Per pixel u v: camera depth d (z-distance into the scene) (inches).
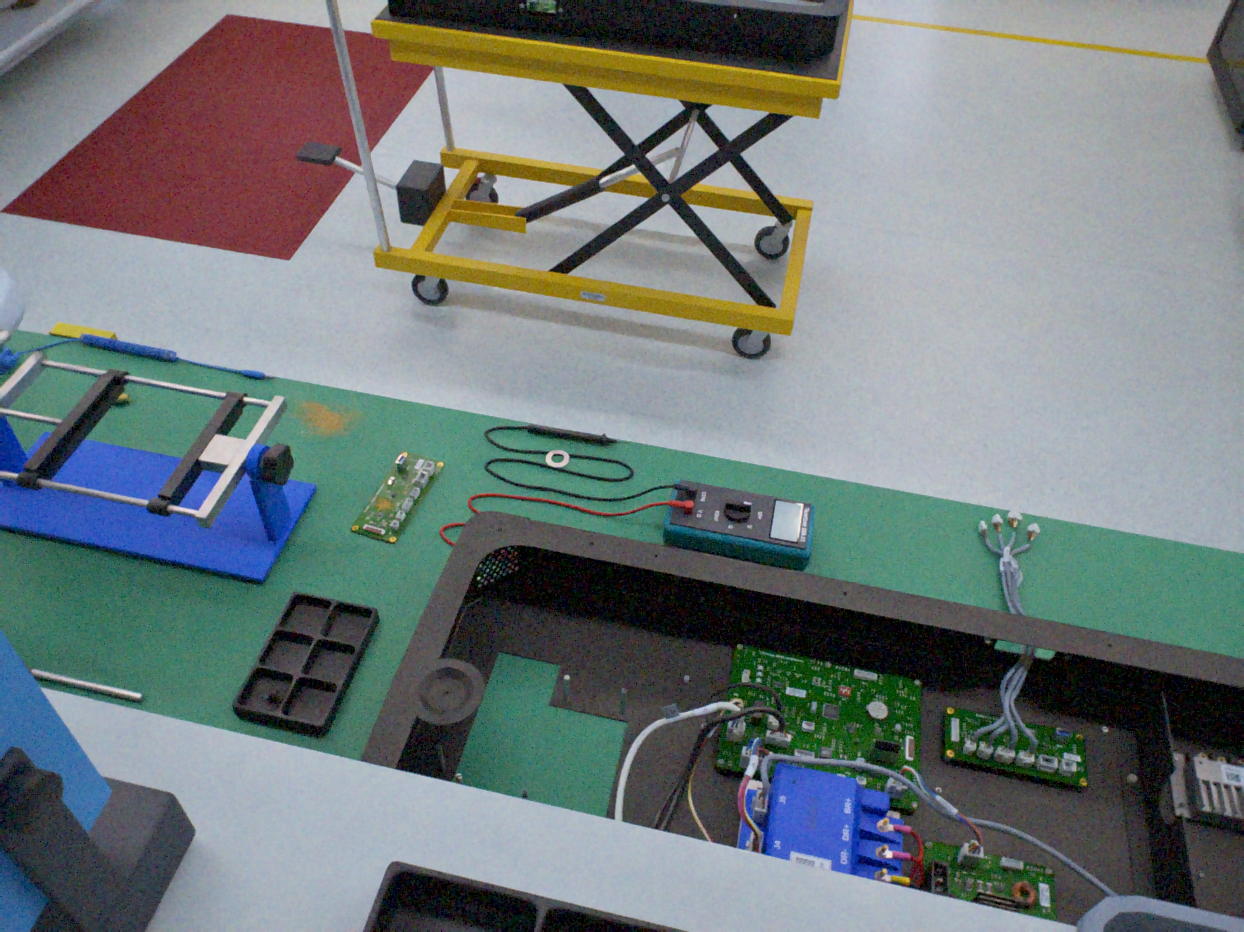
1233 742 42.56
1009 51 156.02
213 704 42.37
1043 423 100.15
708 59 83.62
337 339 105.40
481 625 45.34
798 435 97.95
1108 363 106.64
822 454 96.32
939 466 95.73
